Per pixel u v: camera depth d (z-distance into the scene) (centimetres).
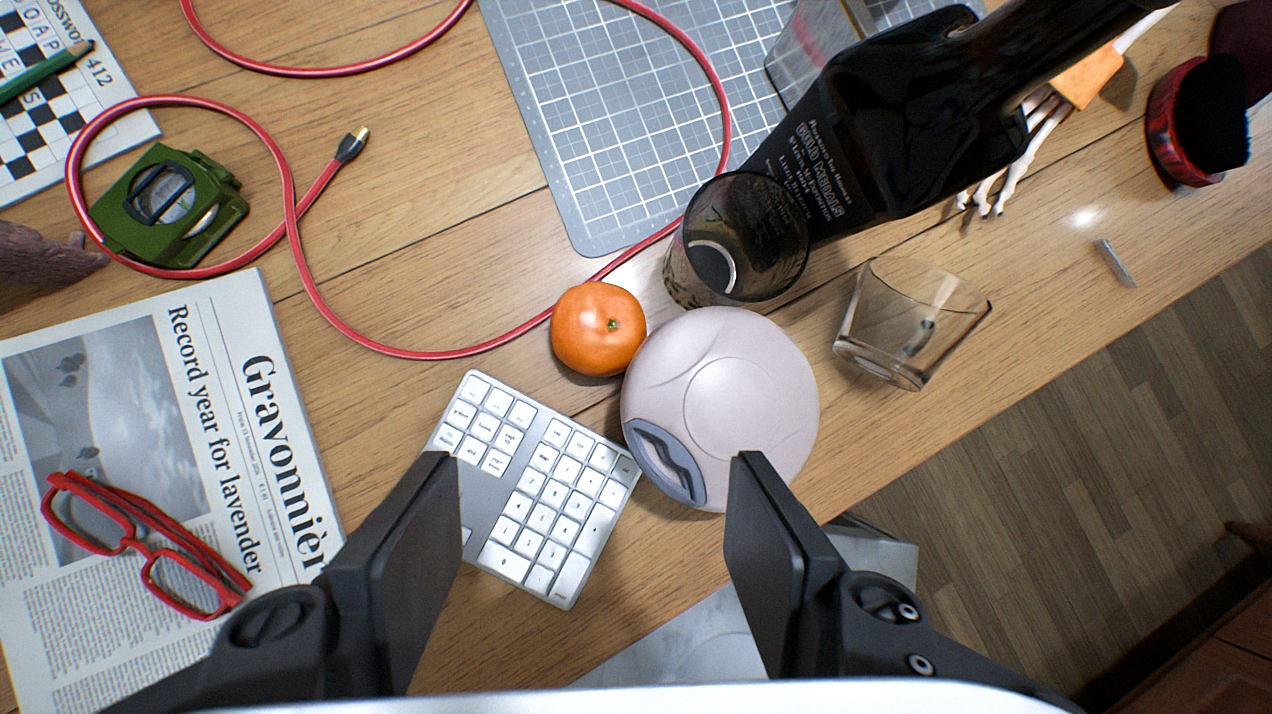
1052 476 121.9
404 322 32.5
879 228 38.3
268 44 33.1
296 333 31.5
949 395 37.6
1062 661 117.0
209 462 29.5
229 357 30.2
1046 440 122.7
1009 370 38.6
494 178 34.4
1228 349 133.7
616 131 35.8
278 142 32.6
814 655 7.1
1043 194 40.8
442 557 9.6
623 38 36.6
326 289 32.0
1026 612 117.1
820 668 7.0
